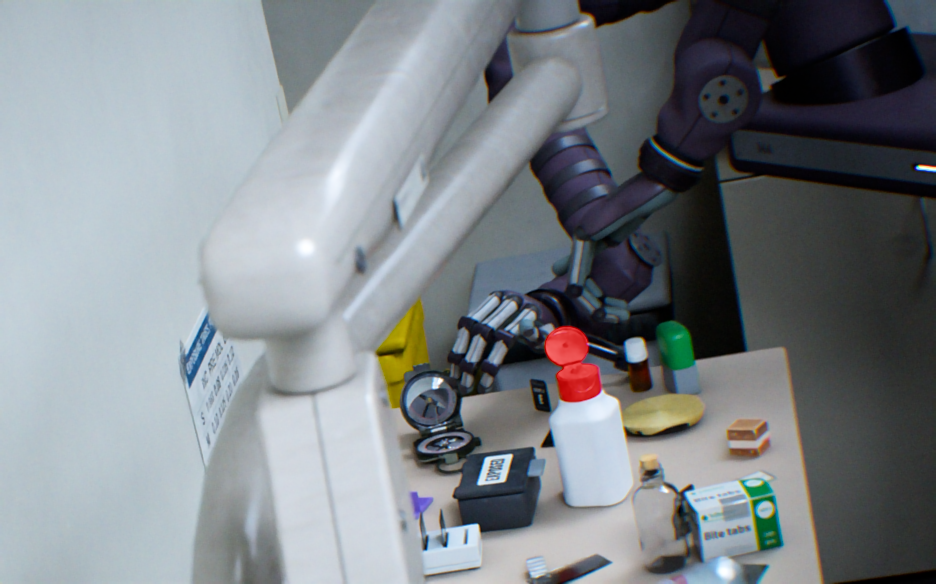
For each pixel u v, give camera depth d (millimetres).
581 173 2583
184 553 1826
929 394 3521
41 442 1523
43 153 1624
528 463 2281
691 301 4082
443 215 1352
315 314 927
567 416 2235
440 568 2196
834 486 3596
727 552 2096
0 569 1409
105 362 1694
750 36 2384
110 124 1807
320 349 964
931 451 3553
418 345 3901
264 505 1111
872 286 3472
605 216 2409
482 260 4107
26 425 1498
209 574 1102
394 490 969
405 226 1323
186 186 2016
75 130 1710
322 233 927
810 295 3491
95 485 1624
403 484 1012
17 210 1548
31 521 1479
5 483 1442
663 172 2372
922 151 2619
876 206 3428
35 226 1581
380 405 976
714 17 2377
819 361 3526
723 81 2321
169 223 1939
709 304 4079
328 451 963
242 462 1119
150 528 1742
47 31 1679
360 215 971
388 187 1020
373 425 962
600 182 2582
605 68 3953
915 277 3458
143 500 1736
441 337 4170
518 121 1490
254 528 1105
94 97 1774
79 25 1764
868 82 2766
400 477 1005
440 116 1131
